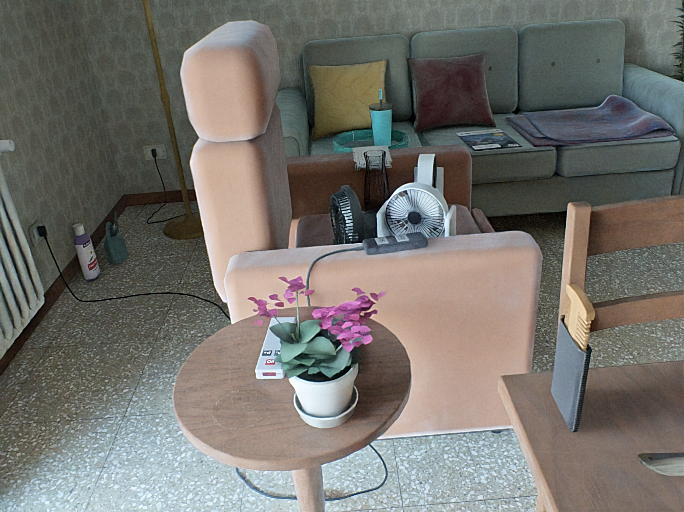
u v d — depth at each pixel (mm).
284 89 2966
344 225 1424
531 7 2922
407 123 2836
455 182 1867
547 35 2731
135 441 1673
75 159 2717
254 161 1267
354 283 1248
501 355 1353
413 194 1618
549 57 2760
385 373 1009
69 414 1793
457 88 2639
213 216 1315
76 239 2458
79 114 2795
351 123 2642
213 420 935
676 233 893
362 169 1837
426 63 2687
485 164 2381
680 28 2995
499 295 1277
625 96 2842
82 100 2841
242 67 1190
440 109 2633
